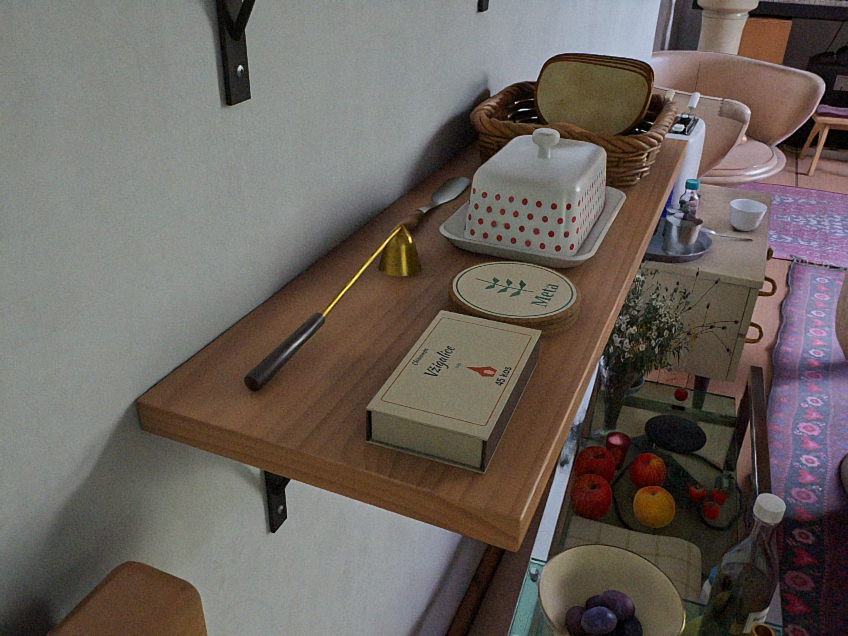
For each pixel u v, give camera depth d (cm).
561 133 71.6
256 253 50.8
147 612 36.8
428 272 57.2
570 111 82.9
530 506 36.6
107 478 42.0
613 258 60.1
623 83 81.5
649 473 139.9
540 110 84.0
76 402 38.6
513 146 64.8
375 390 43.7
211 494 52.2
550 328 49.0
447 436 37.6
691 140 187.9
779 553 157.1
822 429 193.8
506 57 92.0
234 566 57.3
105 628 36.0
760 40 383.8
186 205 43.1
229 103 44.2
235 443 40.7
